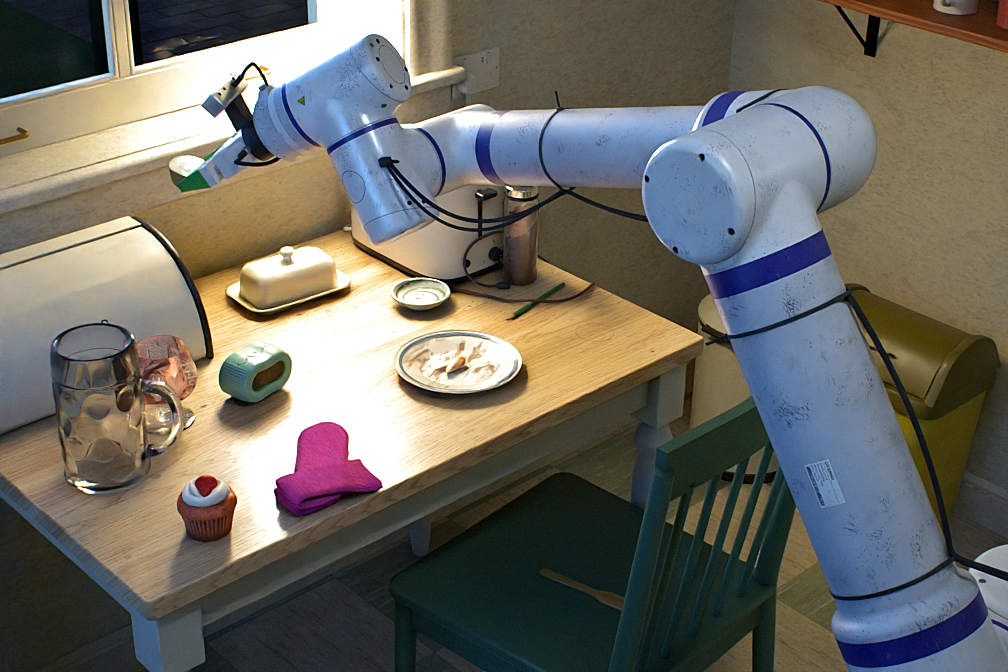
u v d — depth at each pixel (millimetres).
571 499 2569
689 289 3640
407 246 2612
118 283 2301
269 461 2137
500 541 2465
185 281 2354
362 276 2636
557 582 2375
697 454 1962
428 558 2423
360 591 3080
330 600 3054
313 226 2788
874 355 3055
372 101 1995
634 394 2459
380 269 2660
